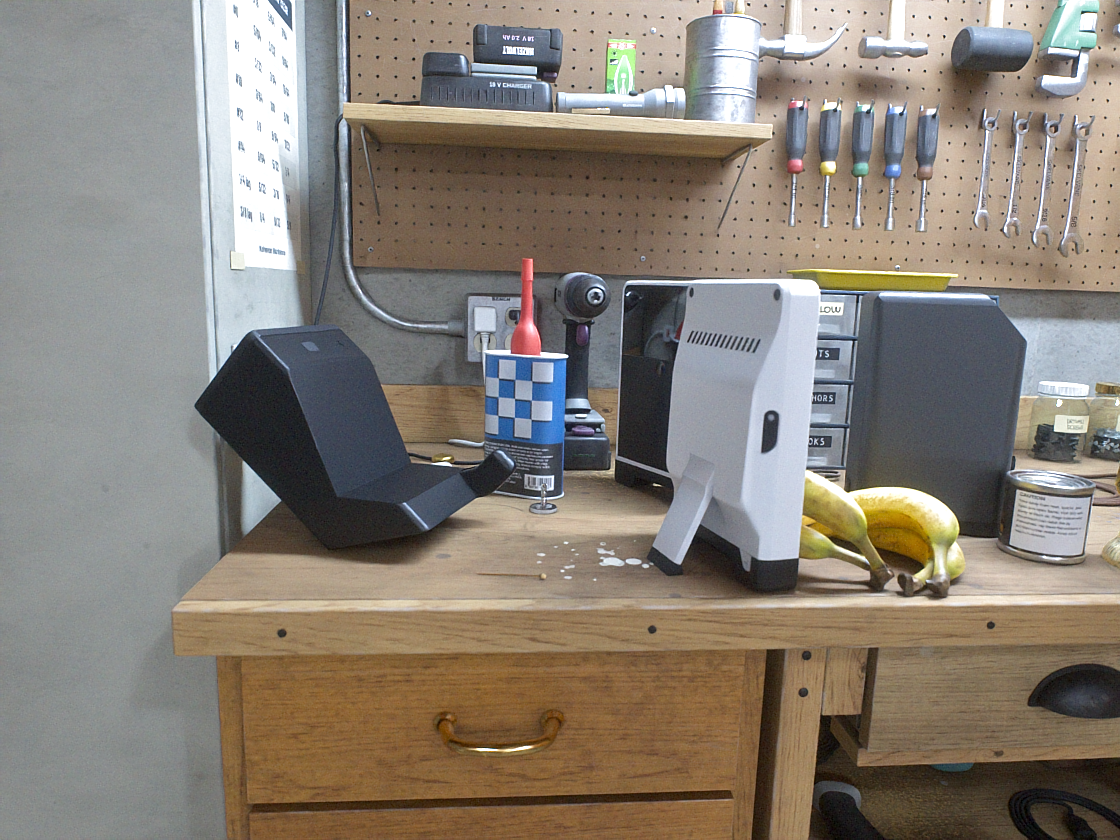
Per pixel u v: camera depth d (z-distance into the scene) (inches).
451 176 44.31
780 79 44.98
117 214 28.57
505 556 27.41
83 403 29.65
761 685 26.93
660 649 23.70
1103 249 48.53
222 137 30.41
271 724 24.77
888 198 45.47
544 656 25.19
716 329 26.49
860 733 27.32
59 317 29.02
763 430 23.69
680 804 26.60
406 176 44.09
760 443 23.76
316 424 27.11
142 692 31.86
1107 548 28.82
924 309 30.66
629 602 23.70
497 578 25.30
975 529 31.27
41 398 29.47
